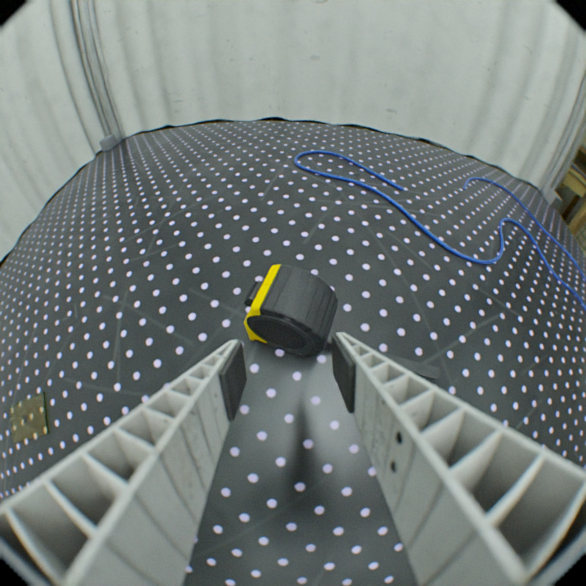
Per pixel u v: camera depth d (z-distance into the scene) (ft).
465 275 0.802
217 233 0.913
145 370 0.619
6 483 0.267
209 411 0.192
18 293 0.770
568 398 0.477
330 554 0.354
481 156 1.471
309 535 0.390
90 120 1.417
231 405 0.242
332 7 0.825
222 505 0.431
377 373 0.206
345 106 1.479
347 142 1.392
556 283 0.785
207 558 0.336
